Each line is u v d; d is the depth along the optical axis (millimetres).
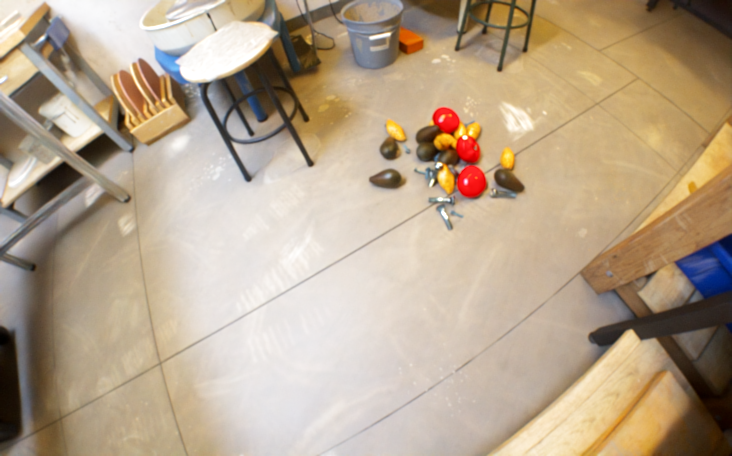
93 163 1304
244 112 1301
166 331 837
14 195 1007
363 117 1188
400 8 1183
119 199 1088
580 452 436
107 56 1156
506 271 826
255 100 1147
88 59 1105
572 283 783
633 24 1444
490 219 911
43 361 804
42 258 1043
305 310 835
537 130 1068
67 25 938
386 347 764
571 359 686
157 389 749
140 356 802
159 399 734
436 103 1187
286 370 757
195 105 1392
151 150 1270
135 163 1243
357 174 1050
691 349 510
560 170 971
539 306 766
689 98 1098
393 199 984
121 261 984
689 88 1133
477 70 1275
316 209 997
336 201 1004
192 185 1120
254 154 1158
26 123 658
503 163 962
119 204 1128
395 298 826
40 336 855
